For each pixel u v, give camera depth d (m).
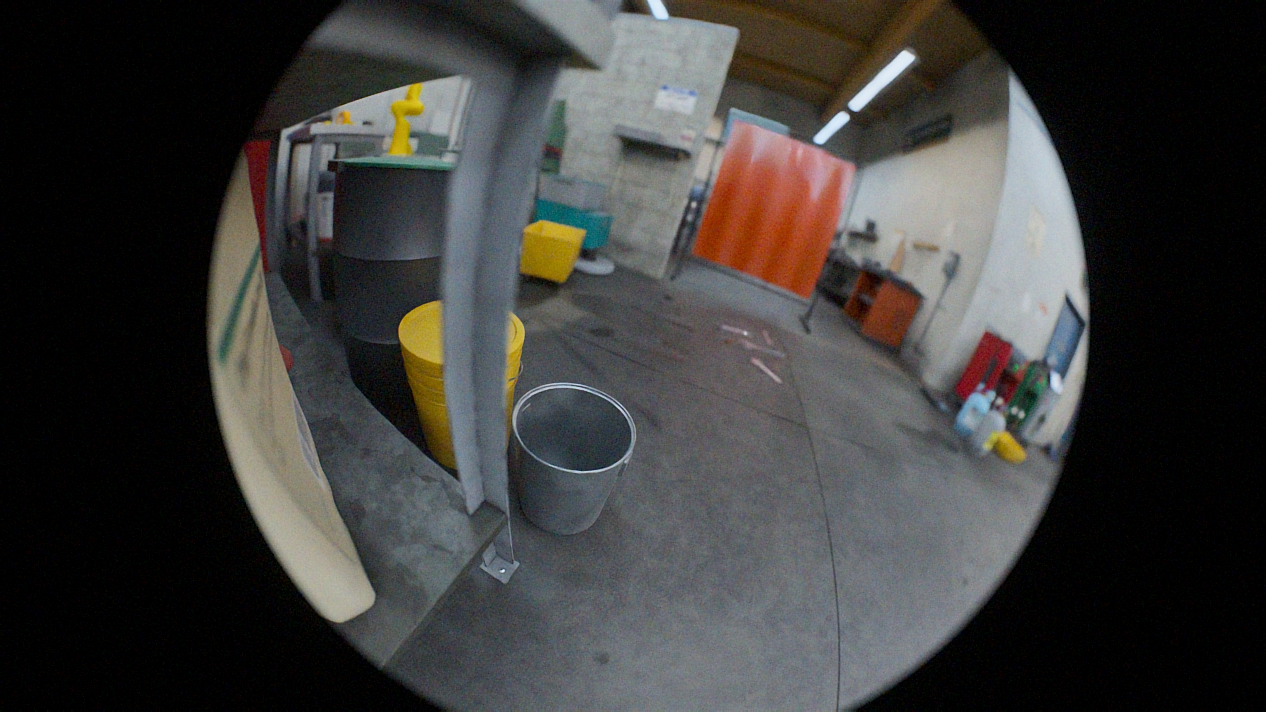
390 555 0.241
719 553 0.665
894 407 1.809
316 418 0.345
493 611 0.381
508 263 0.247
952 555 0.587
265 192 0.501
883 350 3.339
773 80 6.216
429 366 0.506
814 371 2.004
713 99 2.288
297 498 0.111
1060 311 1.570
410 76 0.222
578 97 2.577
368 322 0.606
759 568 0.629
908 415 1.743
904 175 4.093
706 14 4.156
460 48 0.128
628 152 2.652
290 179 0.887
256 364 0.113
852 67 3.969
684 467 0.946
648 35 2.189
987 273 1.968
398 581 0.215
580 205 2.338
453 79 2.278
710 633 0.443
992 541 0.581
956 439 1.550
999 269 1.884
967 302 2.196
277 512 0.075
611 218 2.625
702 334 2.031
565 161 2.834
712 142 7.812
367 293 0.577
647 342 1.702
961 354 2.313
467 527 0.346
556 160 2.552
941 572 0.525
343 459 0.321
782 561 0.654
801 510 0.848
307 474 0.163
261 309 0.152
